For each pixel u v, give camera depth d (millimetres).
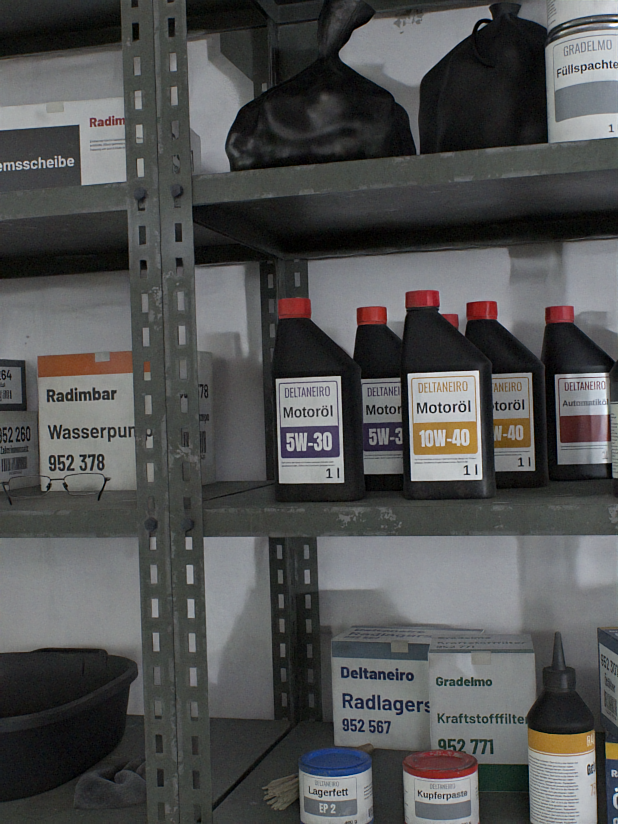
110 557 1859
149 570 1277
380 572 1745
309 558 1745
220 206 1451
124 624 1853
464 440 1261
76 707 1460
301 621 1749
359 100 1292
